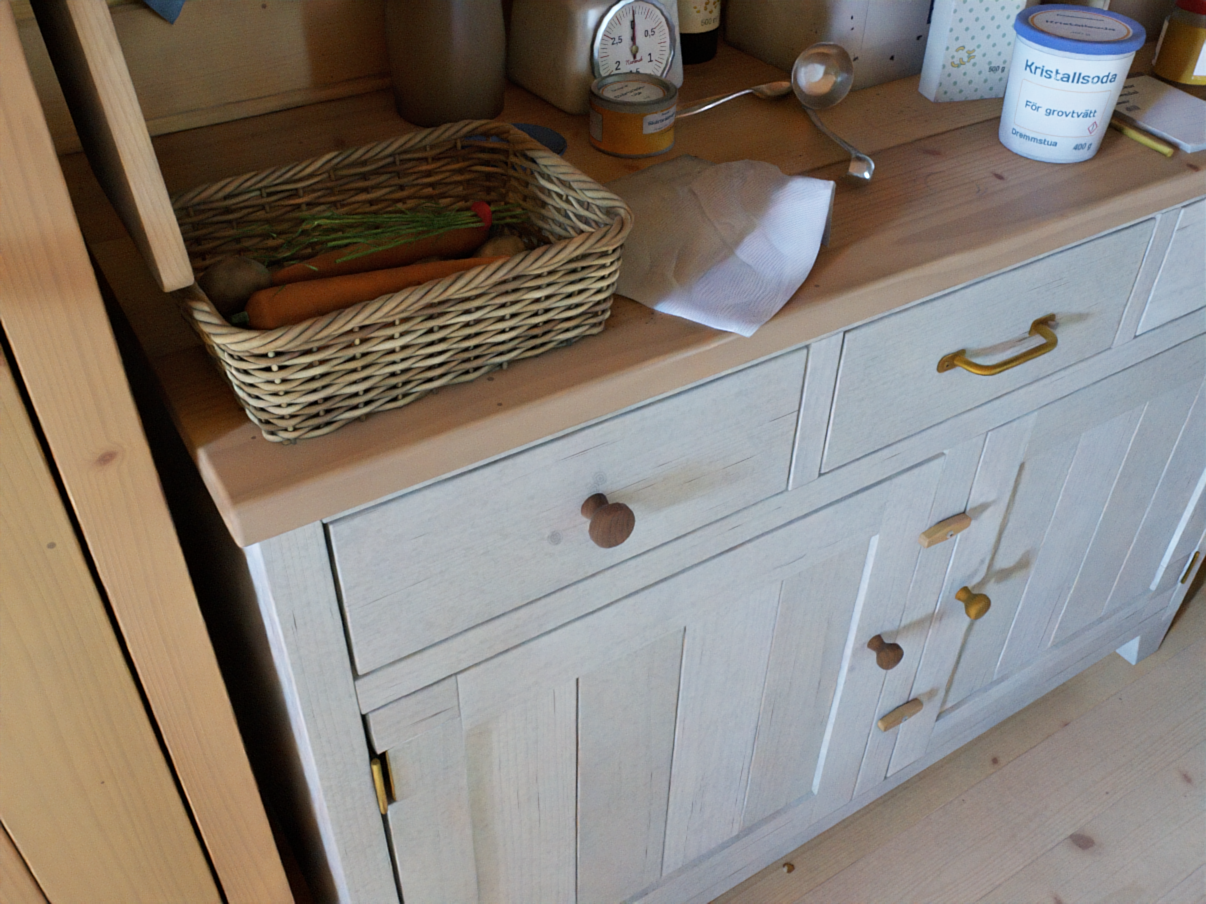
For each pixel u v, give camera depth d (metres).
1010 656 1.346
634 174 0.874
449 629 0.736
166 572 0.631
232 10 0.911
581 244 0.625
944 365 0.881
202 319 0.559
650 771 1.010
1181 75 1.046
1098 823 1.420
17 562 0.574
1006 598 1.239
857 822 1.417
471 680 0.779
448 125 0.746
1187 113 0.988
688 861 1.165
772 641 1.002
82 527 0.585
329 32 0.964
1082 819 1.424
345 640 0.712
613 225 0.636
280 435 0.598
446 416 0.632
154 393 0.851
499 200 0.776
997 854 1.384
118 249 0.779
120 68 0.481
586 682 0.872
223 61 0.929
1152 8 1.120
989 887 1.349
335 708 0.717
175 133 0.944
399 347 0.599
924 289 0.789
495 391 0.652
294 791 0.954
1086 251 0.910
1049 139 0.899
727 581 0.889
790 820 1.236
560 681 0.839
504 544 0.719
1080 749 1.509
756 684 1.029
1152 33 1.146
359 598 0.674
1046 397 1.012
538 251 0.611
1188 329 1.097
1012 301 0.890
